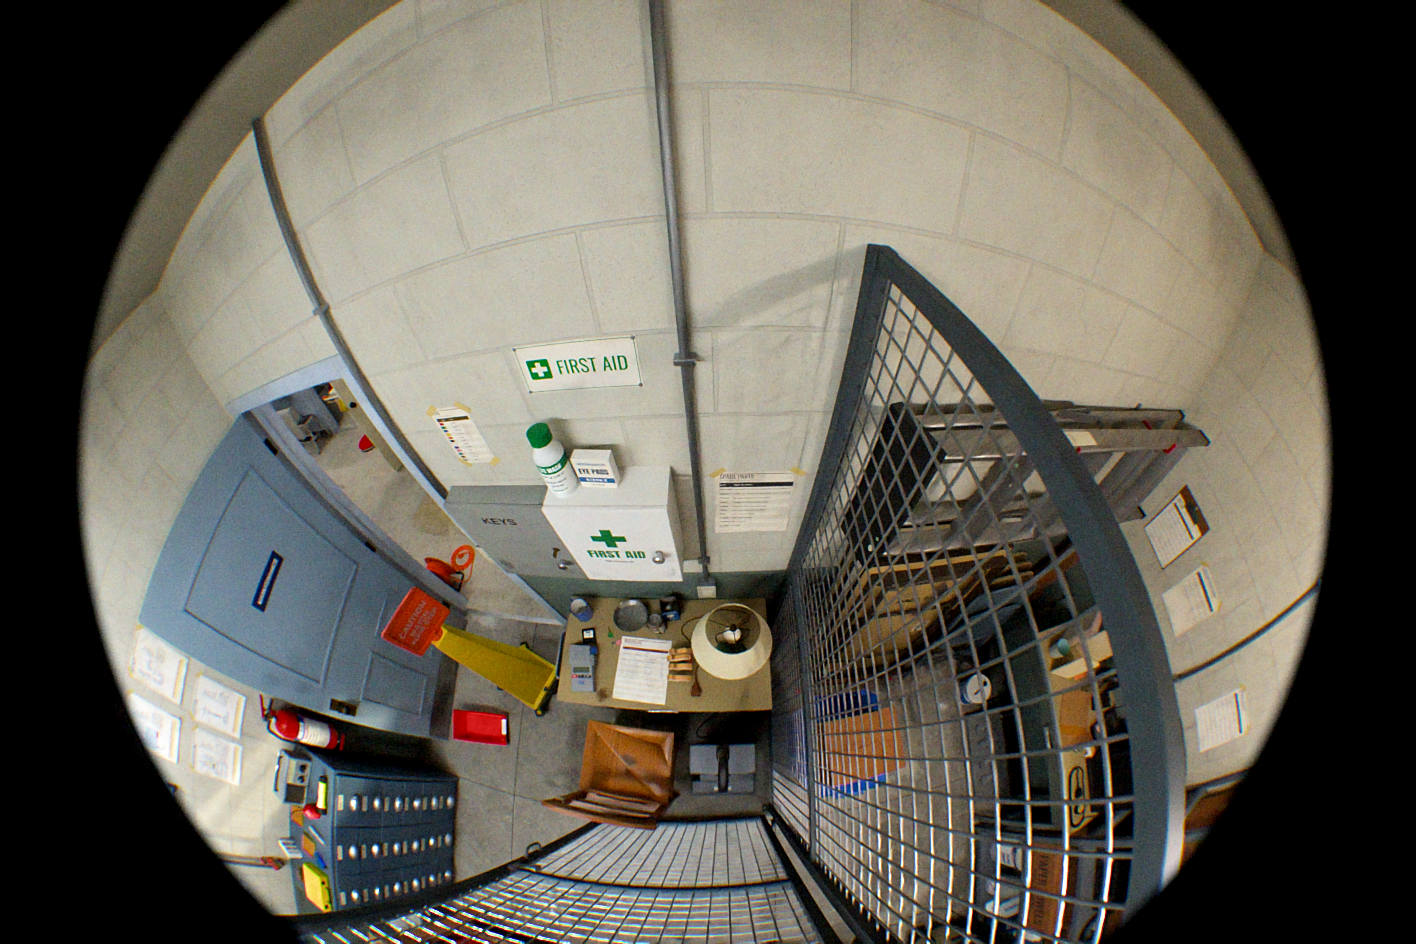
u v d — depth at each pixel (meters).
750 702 1.283
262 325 0.471
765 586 1.490
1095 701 0.128
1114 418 0.634
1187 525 0.621
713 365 0.688
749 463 0.901
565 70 0.286
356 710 1.026
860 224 0.470
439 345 0.622
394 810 0.866
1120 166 0.233
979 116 0.288
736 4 0.219
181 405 0.409
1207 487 0.525
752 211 0.469
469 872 1.012
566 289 0.562
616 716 1.852
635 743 1.411
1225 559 0.390
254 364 0.549
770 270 0.543
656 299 0.584
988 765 1.327
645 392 0.737
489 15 0.185
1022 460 0.629
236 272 0.333
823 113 0.343
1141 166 0.202
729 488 0.975
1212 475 0.499
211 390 0.562
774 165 0.411
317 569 1.042
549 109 0.330
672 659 1.354
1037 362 0.623
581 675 1.330
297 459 1.006
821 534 0.936
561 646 1.854
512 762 1.602
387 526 2.757
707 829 1.387
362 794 0.742
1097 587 0.147
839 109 0.334
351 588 1.237
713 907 1.030
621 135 0.375
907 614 1.308
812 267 0.534
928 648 0.385
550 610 1.793
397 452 0.849
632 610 1.553
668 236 0.483
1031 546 1.372
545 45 0.249
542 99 0.316
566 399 0.747
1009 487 0.679
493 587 2.407
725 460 0.893
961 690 1.669
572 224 0.476
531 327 0.613
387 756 1.242
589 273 0.542
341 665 1.039
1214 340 0.382
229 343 0.465
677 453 0.875
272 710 0.632
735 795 1.523
